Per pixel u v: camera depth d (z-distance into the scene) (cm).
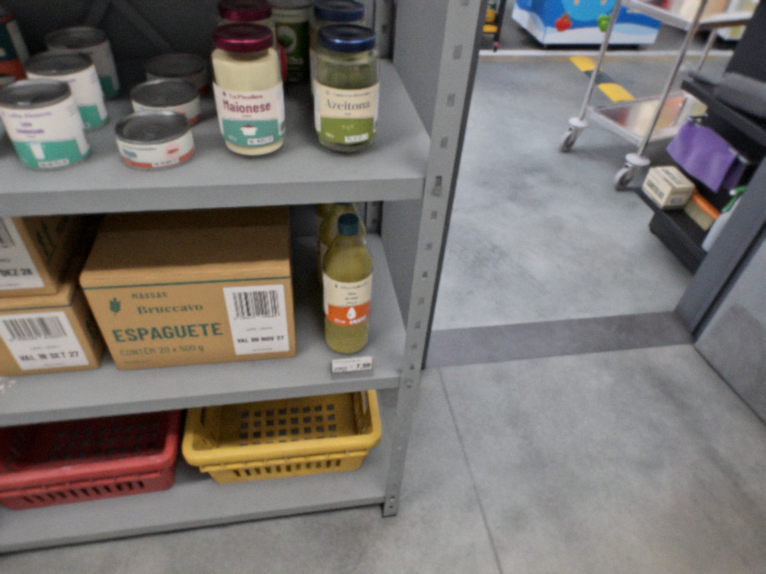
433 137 60.1
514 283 189.1
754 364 149.3
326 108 62.4
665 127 245.7
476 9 51.6
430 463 134.9
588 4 361.1
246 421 129.1
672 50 400.4
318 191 62.8
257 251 80.3
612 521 126.2
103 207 59.7
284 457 107.3
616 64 369.9
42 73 61.8
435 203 66.3
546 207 227.6
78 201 58.8
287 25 78.2
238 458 105.2
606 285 191.0
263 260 78.8
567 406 150.4
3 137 65.6
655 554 121.0
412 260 128.4
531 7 386.0
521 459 137.1
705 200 184.1
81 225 86.9
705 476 136.3
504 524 124.3
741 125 152.8
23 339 80.1
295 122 73.0
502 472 134.1
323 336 95.1
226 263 77.8
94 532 108.3
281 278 78.8
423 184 64.5
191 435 106.9
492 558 118.4
